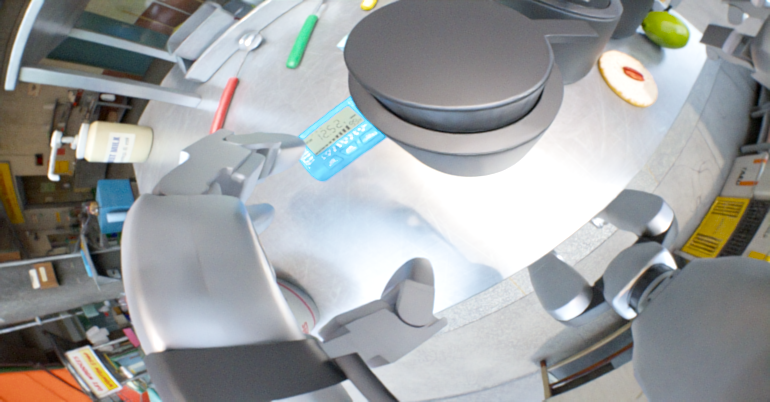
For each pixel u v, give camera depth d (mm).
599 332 747
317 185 231
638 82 118
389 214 212
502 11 52
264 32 258
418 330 74
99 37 119
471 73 58
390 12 64
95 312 561
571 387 465
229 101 265
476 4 54
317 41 230
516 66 54
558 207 170
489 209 188
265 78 252
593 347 645
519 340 913
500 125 80
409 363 1099
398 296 92
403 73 64
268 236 253
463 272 195
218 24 214
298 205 238
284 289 226
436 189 200
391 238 212
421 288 98
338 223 226
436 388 1045
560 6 61
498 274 185
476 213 191
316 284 238
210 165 67
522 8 81
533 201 176
